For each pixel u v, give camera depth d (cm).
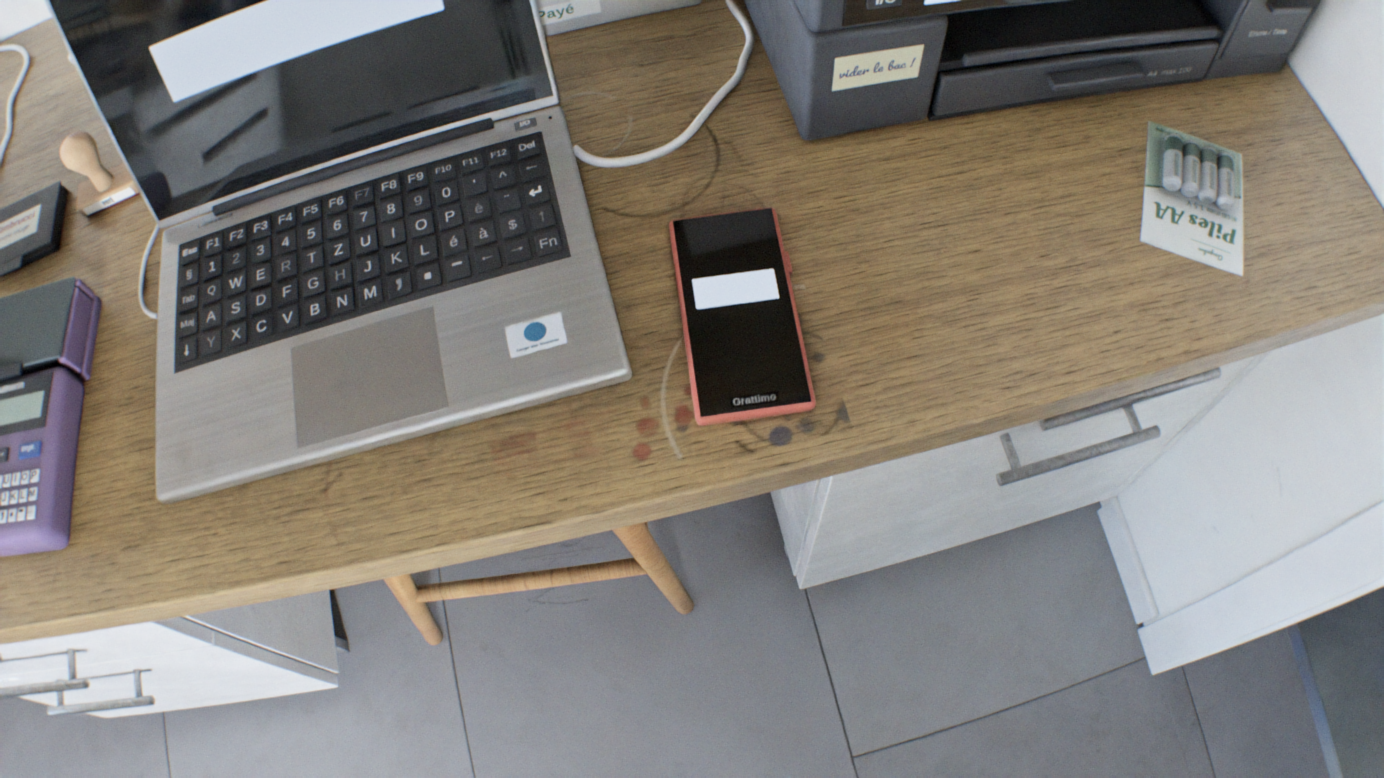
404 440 53.2
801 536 100.3
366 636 120.7
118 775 110.9
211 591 49.3
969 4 51.3
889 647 117.2
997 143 60.9
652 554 101.4
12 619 48.5
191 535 50.9
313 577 49.9
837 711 113.9
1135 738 108.8
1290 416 76.5
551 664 118.4
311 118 57.3
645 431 52.7
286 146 58.2
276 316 55.7
